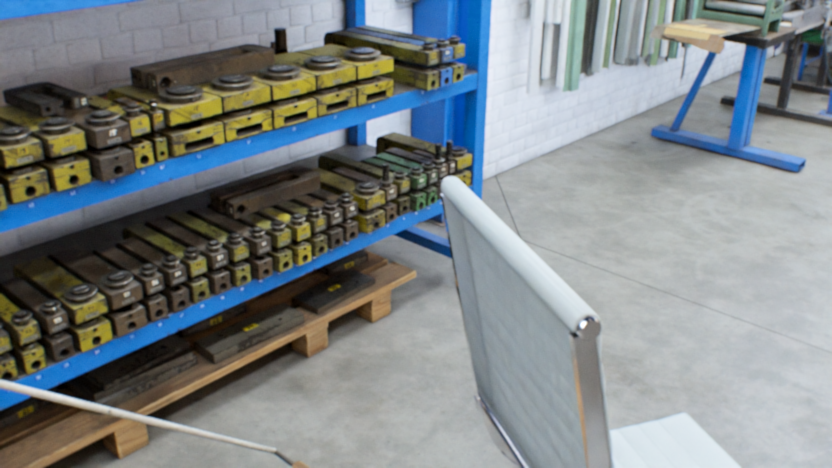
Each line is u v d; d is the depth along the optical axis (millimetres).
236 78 2169
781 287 3333
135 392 2367
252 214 2493
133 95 2105
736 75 6658
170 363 2445
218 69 2247
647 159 4735
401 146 3140
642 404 2603
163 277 2174
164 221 2436
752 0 4397
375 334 2961
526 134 4575
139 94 2114
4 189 1772
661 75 5685
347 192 2674
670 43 5423
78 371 2027
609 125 5312
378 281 3040
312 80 2315
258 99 2194
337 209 2539
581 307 886
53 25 2409
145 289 2113
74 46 2477
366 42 2774
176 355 2473
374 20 3414
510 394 1331
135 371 2369
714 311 3148
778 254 3615
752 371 2778
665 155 4806
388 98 2596
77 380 2358
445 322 3045
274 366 2765
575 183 4365
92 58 2533
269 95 2219
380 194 2663
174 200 2903
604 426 944
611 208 4062
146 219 2749
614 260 3536
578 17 4372
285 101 2290
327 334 2956
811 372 2776
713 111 5676
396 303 3168
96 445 2376
